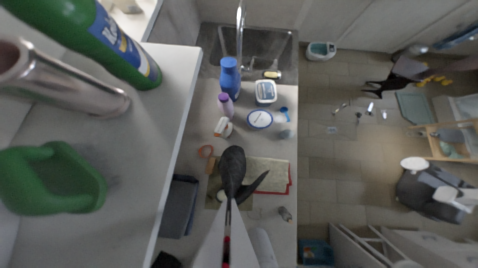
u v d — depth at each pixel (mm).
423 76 1346
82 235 174
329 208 1387
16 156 134
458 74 1927
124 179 194
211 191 586
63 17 108
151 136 212
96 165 198
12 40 119
